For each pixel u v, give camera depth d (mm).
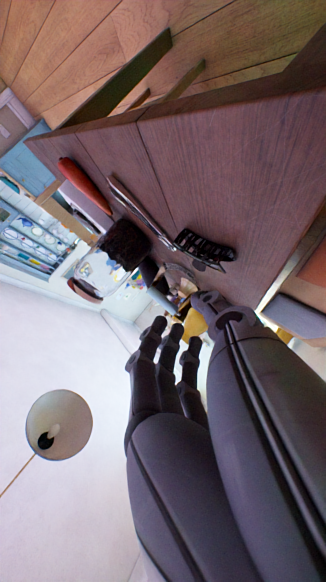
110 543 1068
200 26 537
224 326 62
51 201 791
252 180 121
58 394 956
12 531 858
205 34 544
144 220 336
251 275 236
